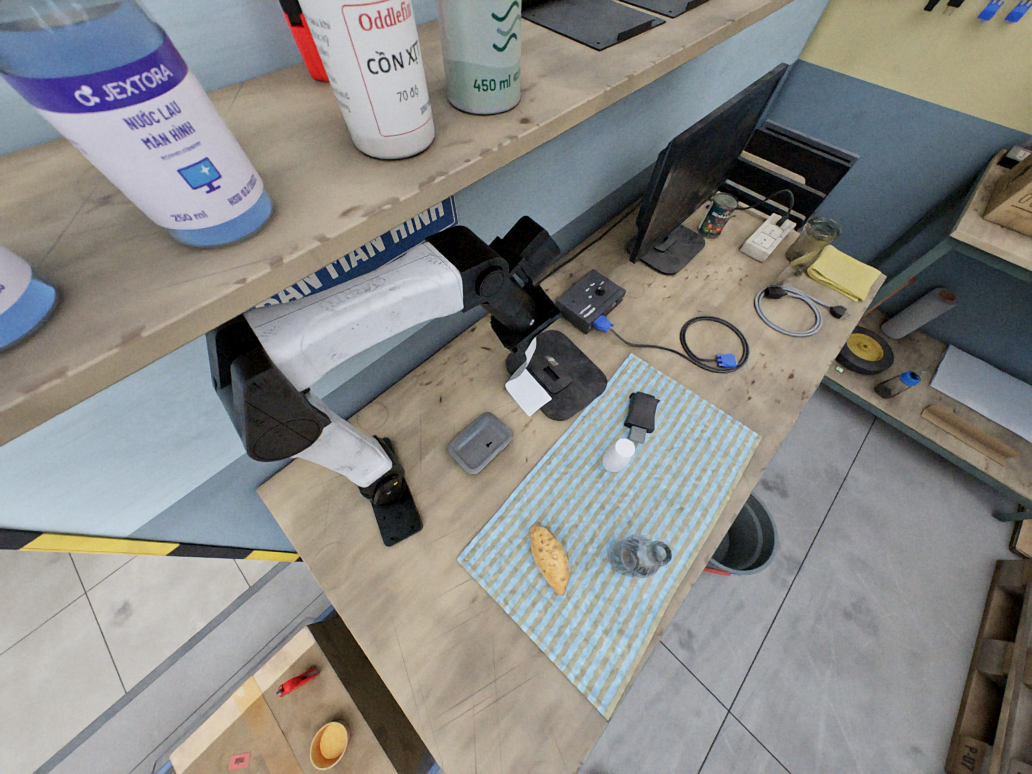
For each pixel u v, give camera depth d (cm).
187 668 116.0
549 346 82.9
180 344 20.2
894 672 120.2
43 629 120.1
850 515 144.5
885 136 139.4
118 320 19.0
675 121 99.0
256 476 65.6
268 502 65.7
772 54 120.1
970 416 148.4
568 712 52.6
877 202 152.7
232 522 68.7
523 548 62.6
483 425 73.6
